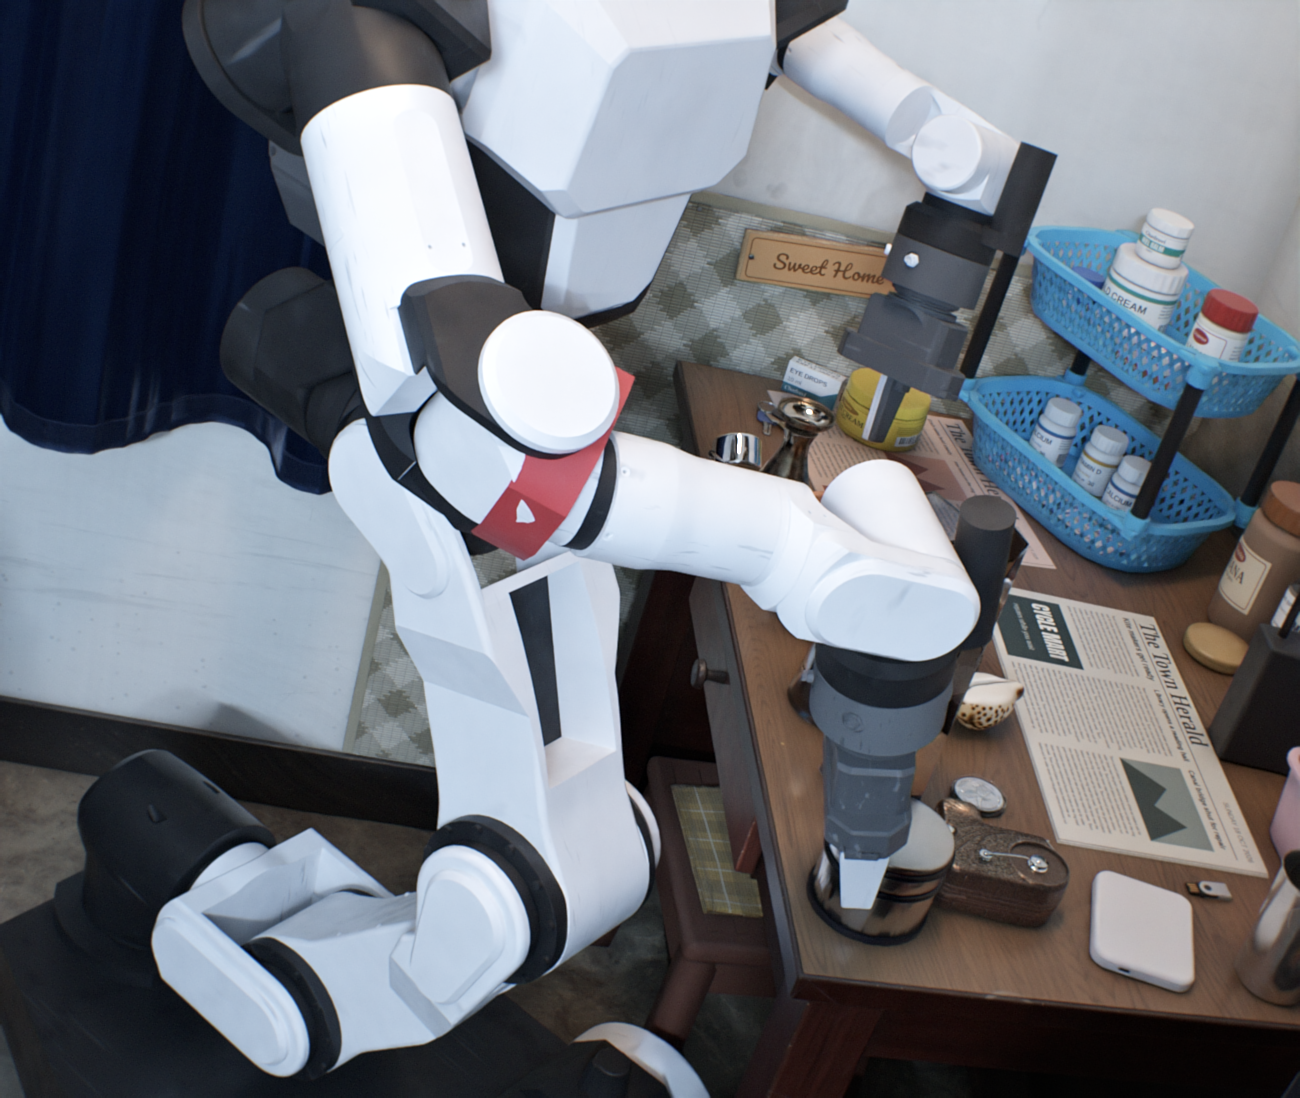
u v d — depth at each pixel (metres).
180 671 2.189
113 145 1.675
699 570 1.011
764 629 1.543
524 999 2.123
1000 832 1.309
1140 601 1.763
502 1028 1.846
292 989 1.601
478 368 0.925
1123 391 2.069
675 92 1.155
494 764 1.381
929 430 1.972
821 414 1.669
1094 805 1.436
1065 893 1.333
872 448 1.896
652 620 2.048
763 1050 1.317
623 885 1.432
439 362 0.917
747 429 1.862
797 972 1.193
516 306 0.948
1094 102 1.885
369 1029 1.582
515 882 1.369
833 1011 1.245
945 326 1.540
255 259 1.873
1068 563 1.792
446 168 0.967
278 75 1.020
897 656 1.047
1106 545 1.784
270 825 2.266
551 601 1.426
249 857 1.719
